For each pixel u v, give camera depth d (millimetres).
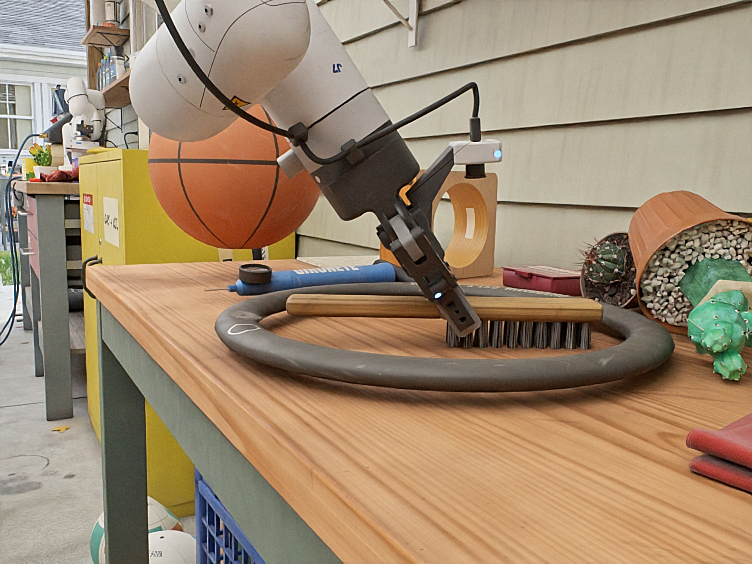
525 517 273
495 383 398
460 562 239
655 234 606
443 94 1259
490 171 1149
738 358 464
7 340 3750
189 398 561
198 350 530
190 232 876
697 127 819
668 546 253
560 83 1003
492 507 281
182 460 1798
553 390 446
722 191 787
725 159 786
